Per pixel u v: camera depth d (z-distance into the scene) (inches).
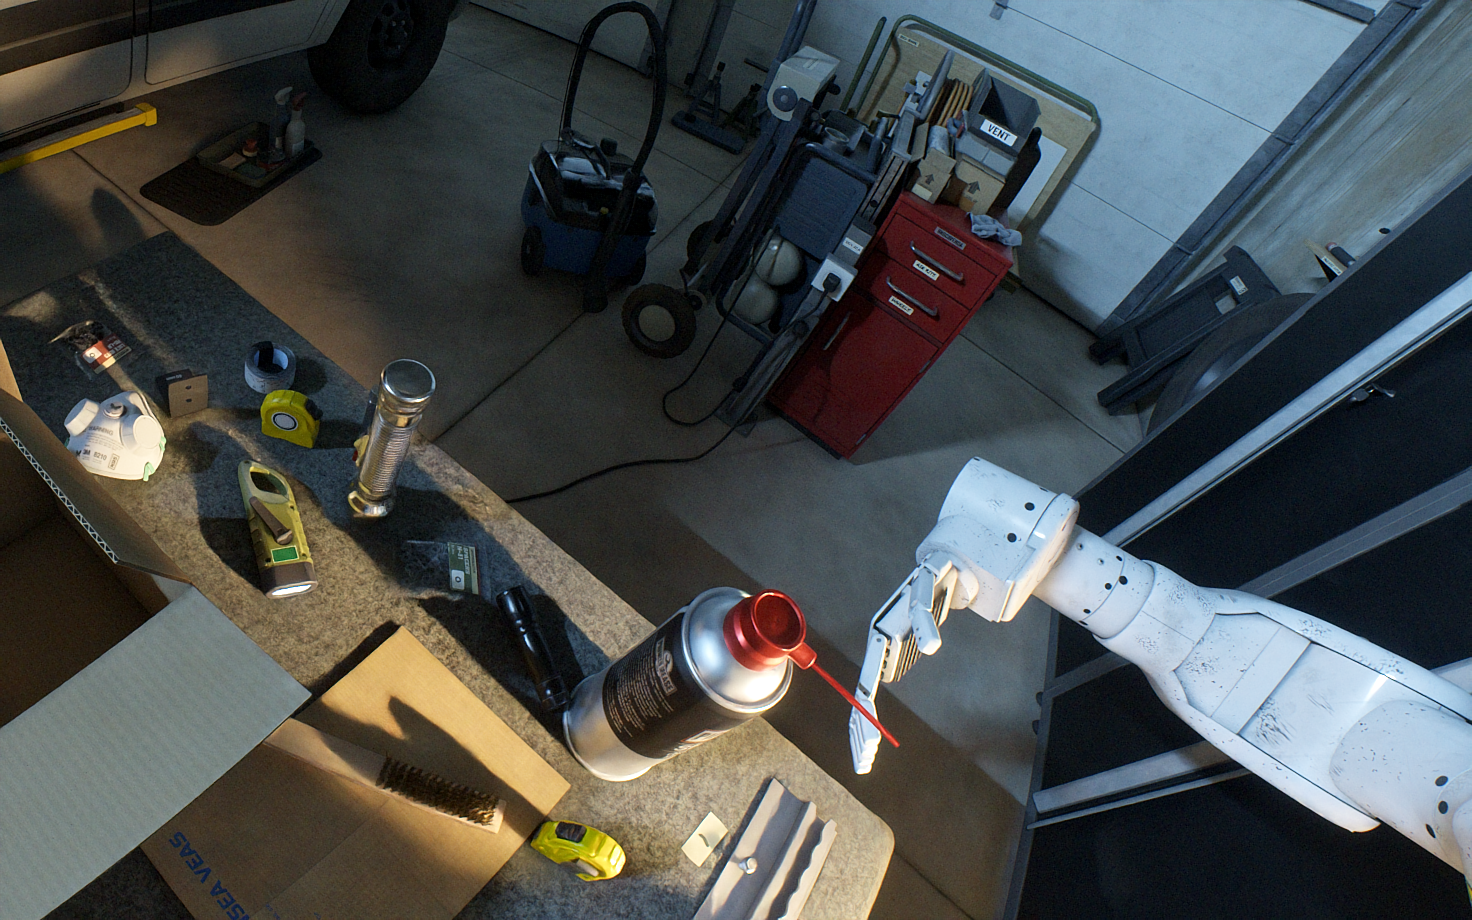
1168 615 9.44
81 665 21.53
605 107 128.84
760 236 72.73
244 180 101.52
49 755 13.47
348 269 87.27
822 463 61.43
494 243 91.74
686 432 66.20
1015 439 60.40
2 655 21.66
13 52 70.43
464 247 90.95
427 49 117.45
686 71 138.26
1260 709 7.04
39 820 12.23
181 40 84.50
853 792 36.03
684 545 56.02
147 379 31.60
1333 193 34.96
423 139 114.06
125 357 32.45
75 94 80.67
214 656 15.32
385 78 115.96
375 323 79.81
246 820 17.71
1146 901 16.22
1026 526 12.09
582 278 86.15
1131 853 18.88
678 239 93.56
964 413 64.73
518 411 69.46
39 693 20.71
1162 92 55.02
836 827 14.78
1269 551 20.42
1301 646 6.61
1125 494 38.31
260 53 95.90
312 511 26.35
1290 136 40.78
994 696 38.25
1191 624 8.89
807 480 59.98
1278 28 38.54
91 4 72.60
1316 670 6.08
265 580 23.32
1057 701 33.06
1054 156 71.28
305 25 96.53
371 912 15.42
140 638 15.84
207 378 31.64
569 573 23.69
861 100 100.19
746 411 57.90
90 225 94.74
